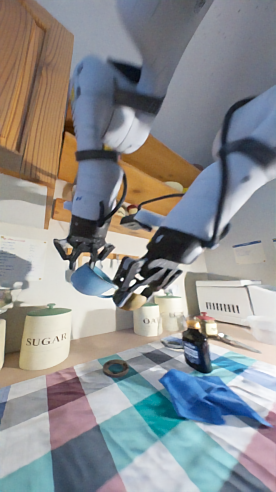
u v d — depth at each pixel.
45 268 0.524
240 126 0.143
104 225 0.251
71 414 0.219
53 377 0.307
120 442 0.180
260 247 0.861
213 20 0.483
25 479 0.146
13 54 0.311
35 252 0.518
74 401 0.244
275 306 0.557
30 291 0.484
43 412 0.223
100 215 0.224
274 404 0.235
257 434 0.188
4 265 0.462
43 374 0.318
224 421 0.201
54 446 0.176
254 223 0.900
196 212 0.152
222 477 0.147
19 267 0.482
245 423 0.203
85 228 0.242
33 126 0.298
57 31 0.400
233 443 0.178
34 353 0.338
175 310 0.615
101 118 0.157
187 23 0.107
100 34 0.508
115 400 0.245
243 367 0.338
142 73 0.152
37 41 0.367
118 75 0.143
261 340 0.498
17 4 0.348
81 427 0.199
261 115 0.128
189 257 0.170
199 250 0.169
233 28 0.498
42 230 0.548
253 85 0.642
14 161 0.263
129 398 0.249
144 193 0.736
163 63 0.125
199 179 0.158
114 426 0.200
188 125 0.803
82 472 0.152
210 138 0.876
